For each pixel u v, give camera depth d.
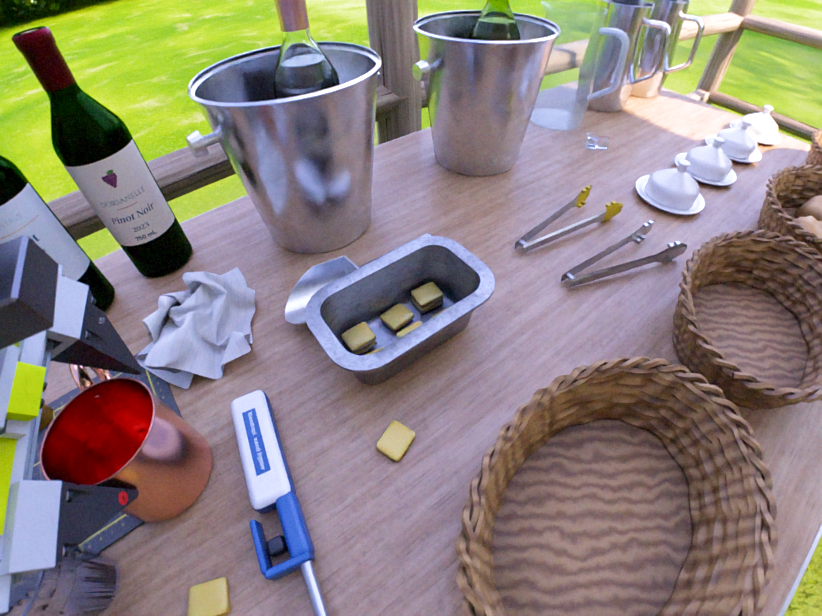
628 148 0.678
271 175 0.386
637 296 0.432
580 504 0.282
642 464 0.300
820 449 0.300
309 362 0.383
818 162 0.566
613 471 0.298
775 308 0.407
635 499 0.282
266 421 0.318
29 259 0.145
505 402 0.350
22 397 0.170
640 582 0.243
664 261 0.468
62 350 0.225
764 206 0.483
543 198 0.567
